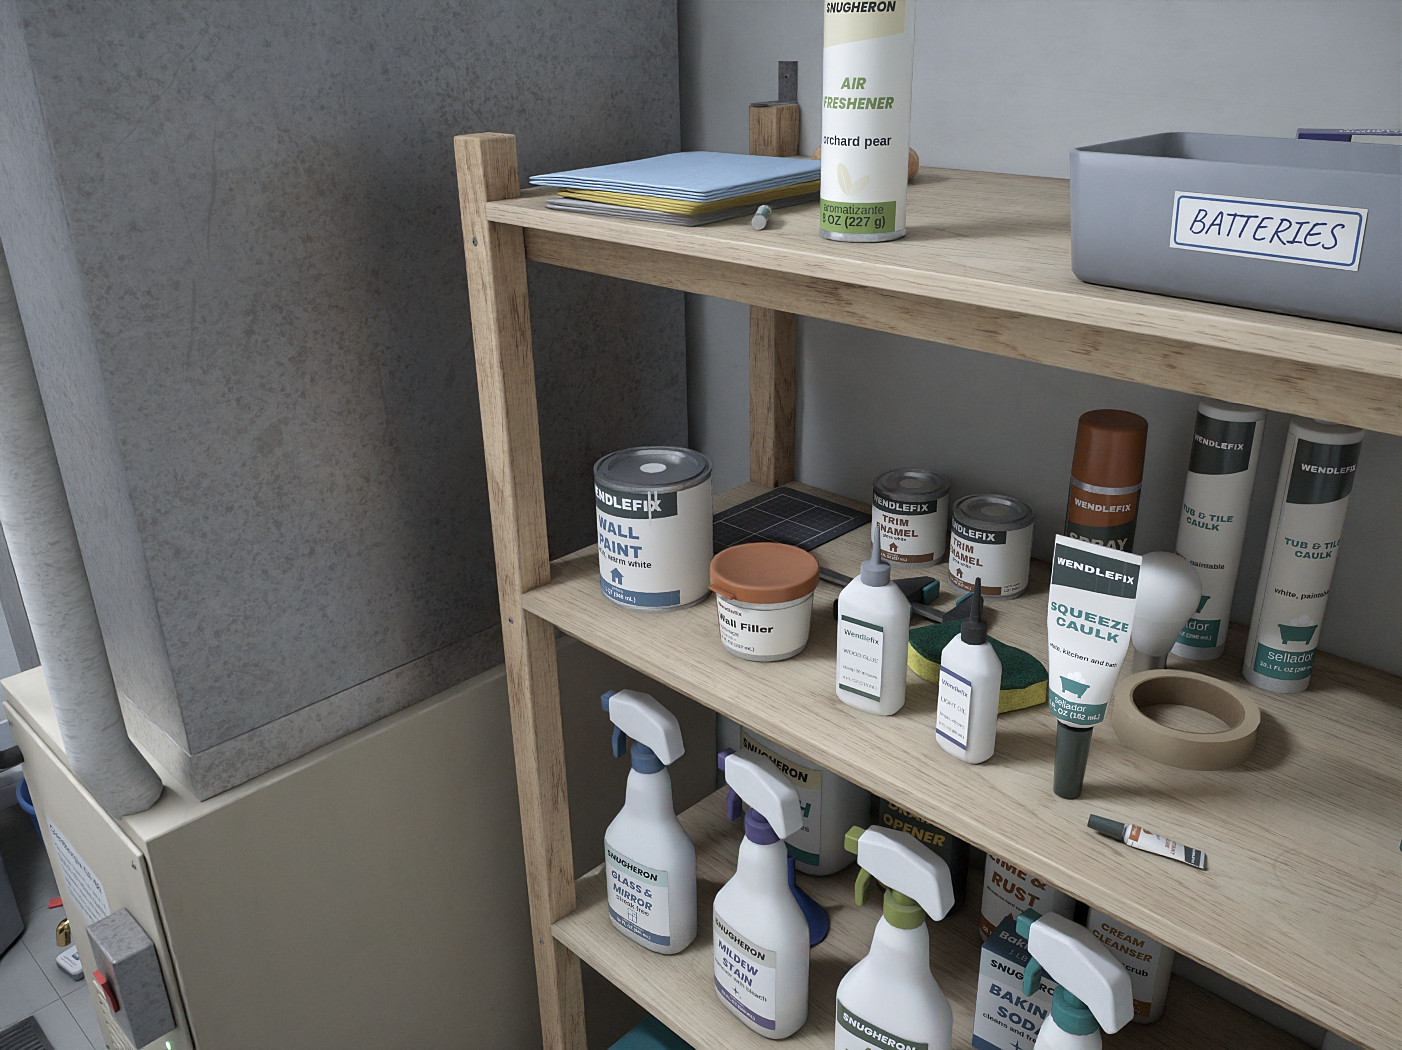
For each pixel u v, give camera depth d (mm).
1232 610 1039
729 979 1138
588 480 1331
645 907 1212
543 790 1208
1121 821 789
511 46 1108
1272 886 728
